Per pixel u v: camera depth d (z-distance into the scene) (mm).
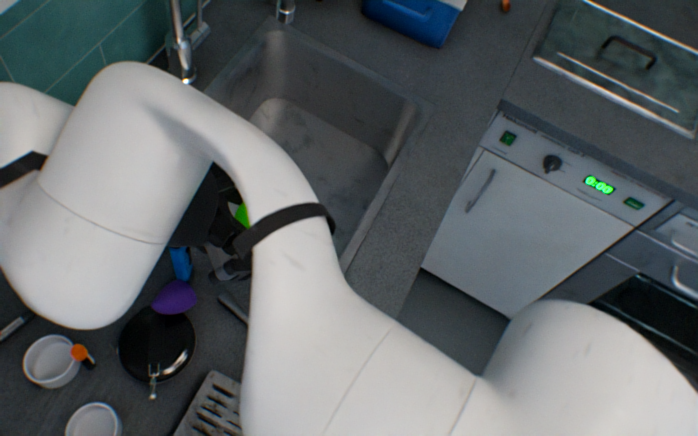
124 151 277
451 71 1143
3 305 790
